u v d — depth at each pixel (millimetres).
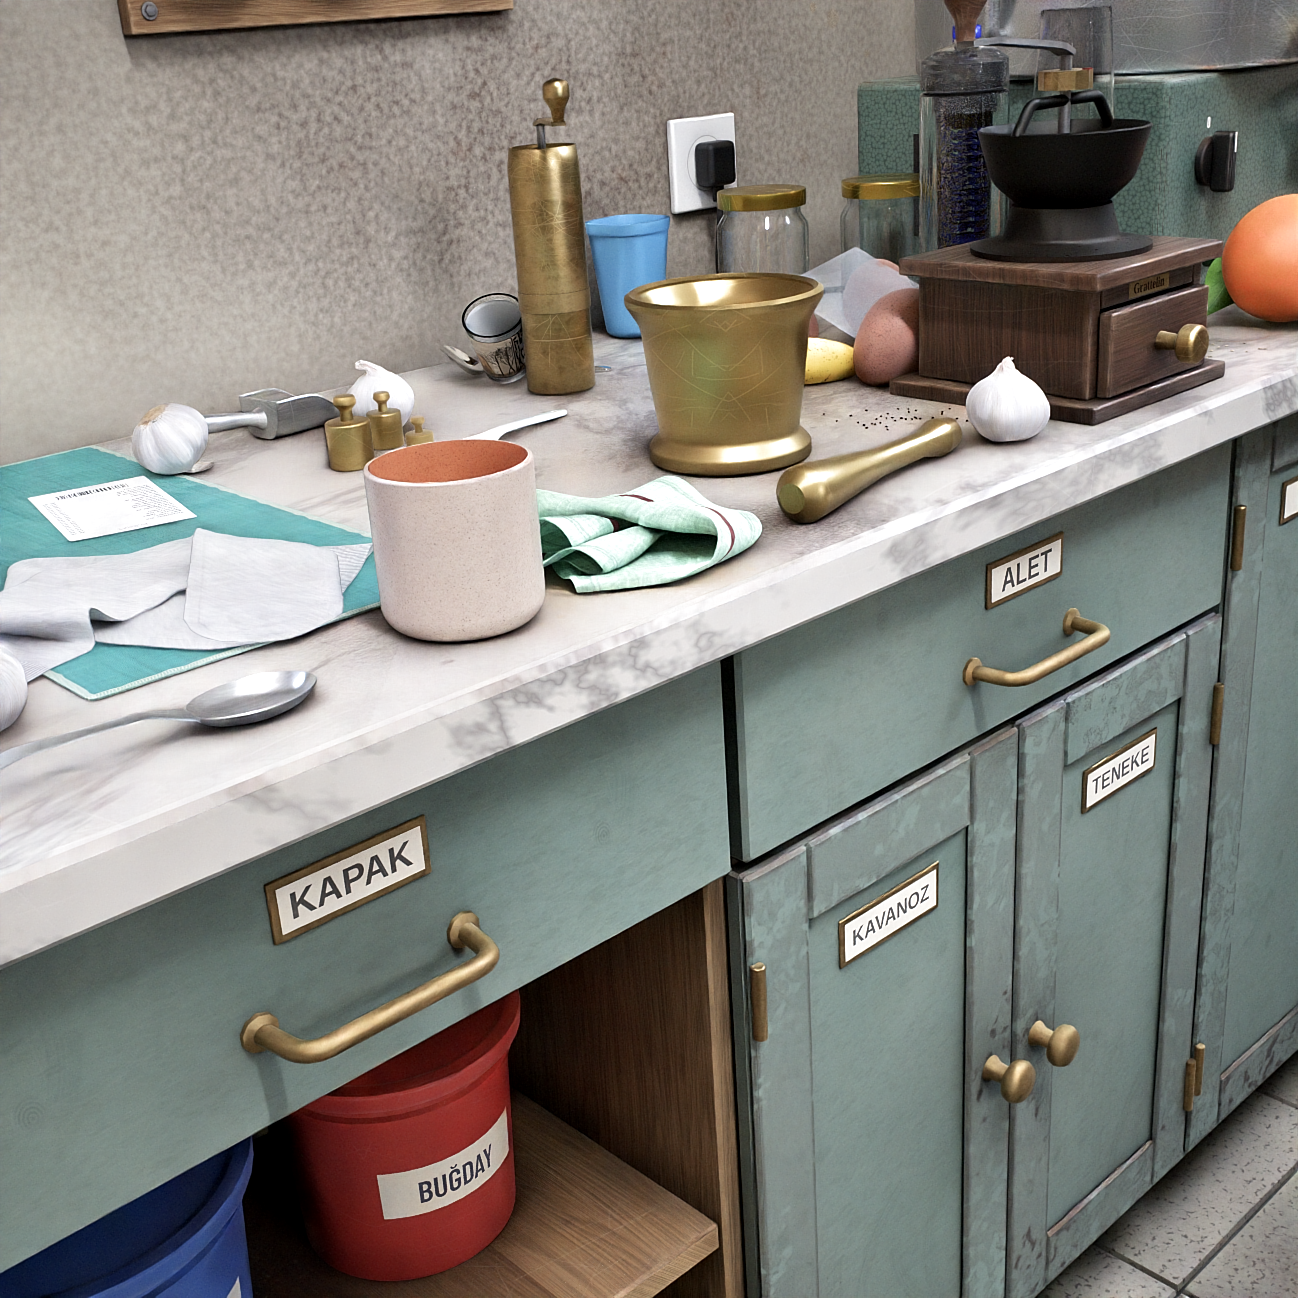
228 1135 702
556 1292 961
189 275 1210
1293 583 1321
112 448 1168
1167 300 1092
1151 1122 1373
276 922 691
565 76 1406
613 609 794
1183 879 1295
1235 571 1234
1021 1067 1125
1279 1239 1471
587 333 1234
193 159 1191
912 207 1483
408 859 733
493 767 758
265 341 1266
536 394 1247
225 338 1242
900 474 983
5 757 636
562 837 801
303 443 1147
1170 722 1228
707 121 1519
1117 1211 1355
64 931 596
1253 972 1450
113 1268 780
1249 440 1200
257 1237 1020
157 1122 675
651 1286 974
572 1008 1059
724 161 1512
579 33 1406
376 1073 928
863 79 1667
